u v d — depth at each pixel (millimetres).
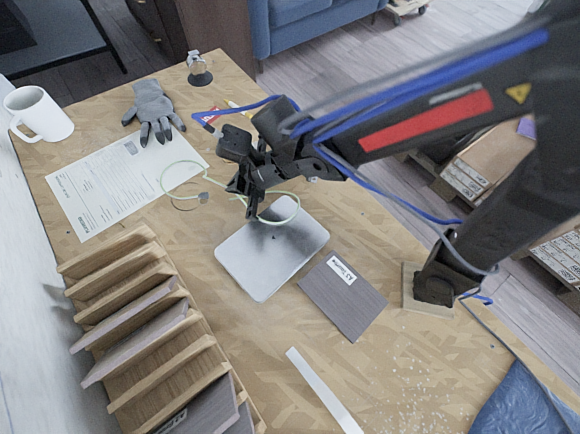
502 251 279
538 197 214
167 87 737
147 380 370
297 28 1931
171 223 547
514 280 1375
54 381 342
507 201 234
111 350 400
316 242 509
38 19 1939
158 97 687
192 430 334
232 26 1569
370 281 503
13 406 278
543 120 158
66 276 492
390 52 2258
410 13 2557
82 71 2039
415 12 2568
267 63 2145
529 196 218
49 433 295
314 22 1983
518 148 1441
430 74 159
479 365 443
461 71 161
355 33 2375
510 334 466
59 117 610
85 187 581
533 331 1263
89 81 1989
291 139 343
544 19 128
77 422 336
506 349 455
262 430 361
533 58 139
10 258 402
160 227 542
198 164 613
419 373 435
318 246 505
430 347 453
